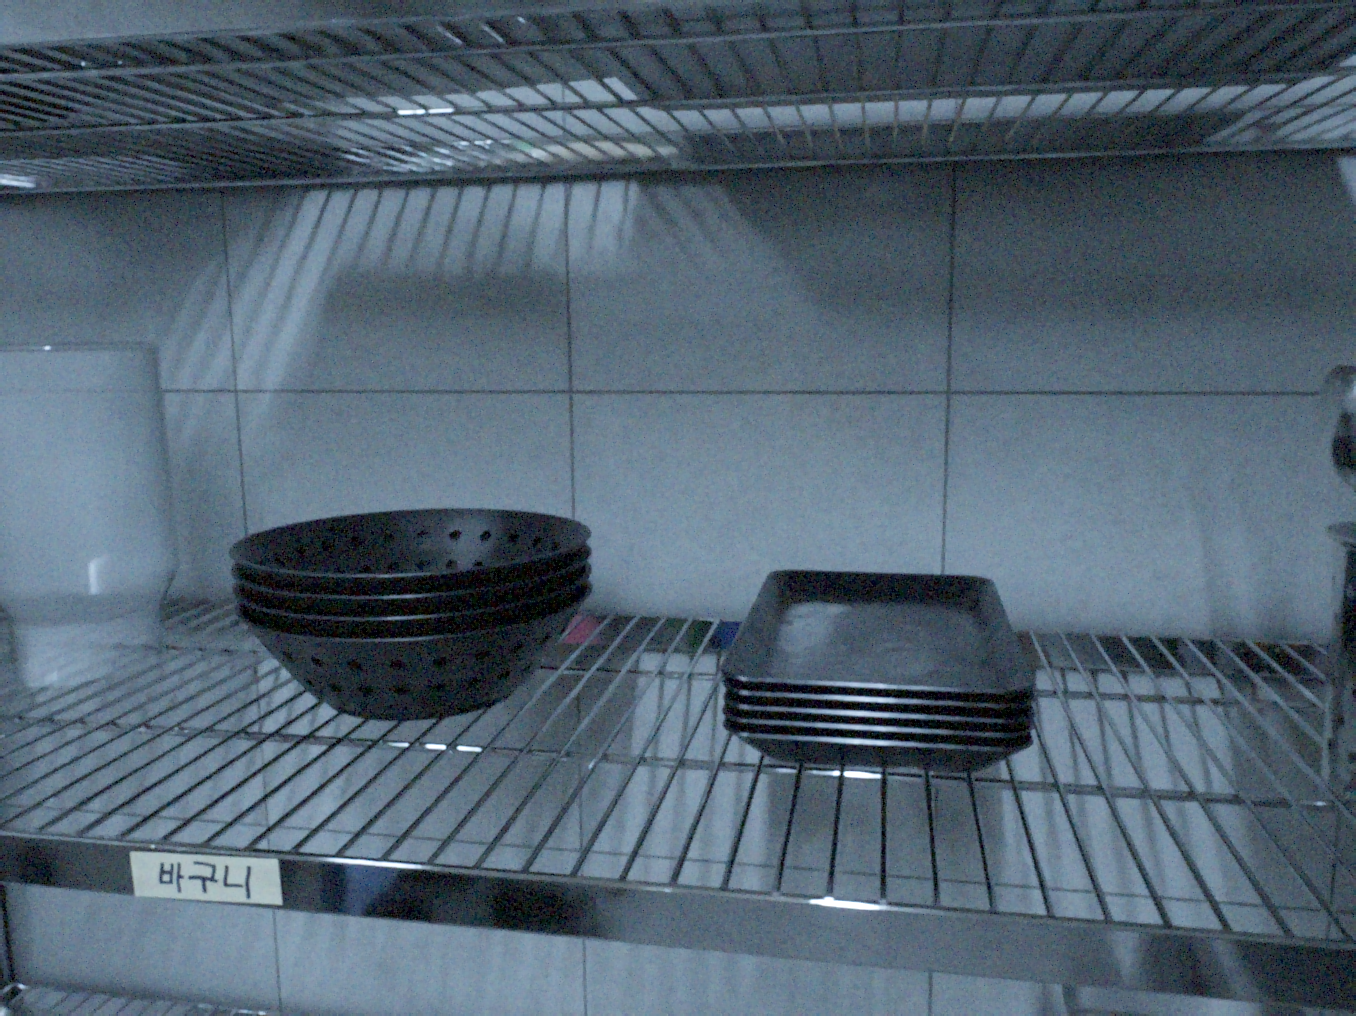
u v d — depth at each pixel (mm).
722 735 925
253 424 958
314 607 612
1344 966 421
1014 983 912
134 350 968
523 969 995
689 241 865
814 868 929
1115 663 844
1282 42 579
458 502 935
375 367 930
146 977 1072
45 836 522
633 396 893
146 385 971
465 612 612
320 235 920
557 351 899
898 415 857
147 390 972
